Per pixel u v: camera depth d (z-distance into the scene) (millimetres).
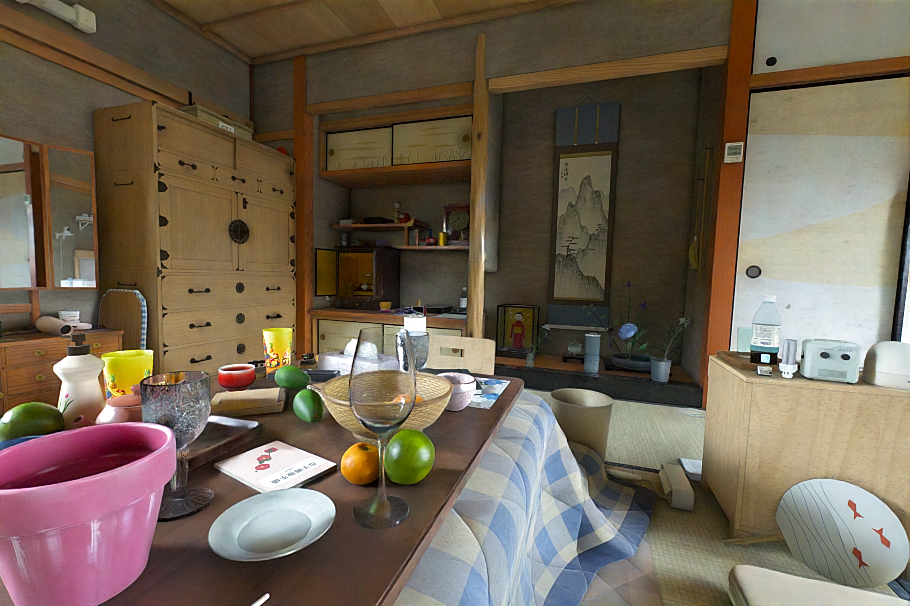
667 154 2793
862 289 2043
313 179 3178
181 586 370
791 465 1043
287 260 3014
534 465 788
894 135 1964
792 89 2086
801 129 2084
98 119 2184
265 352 1139
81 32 2150
